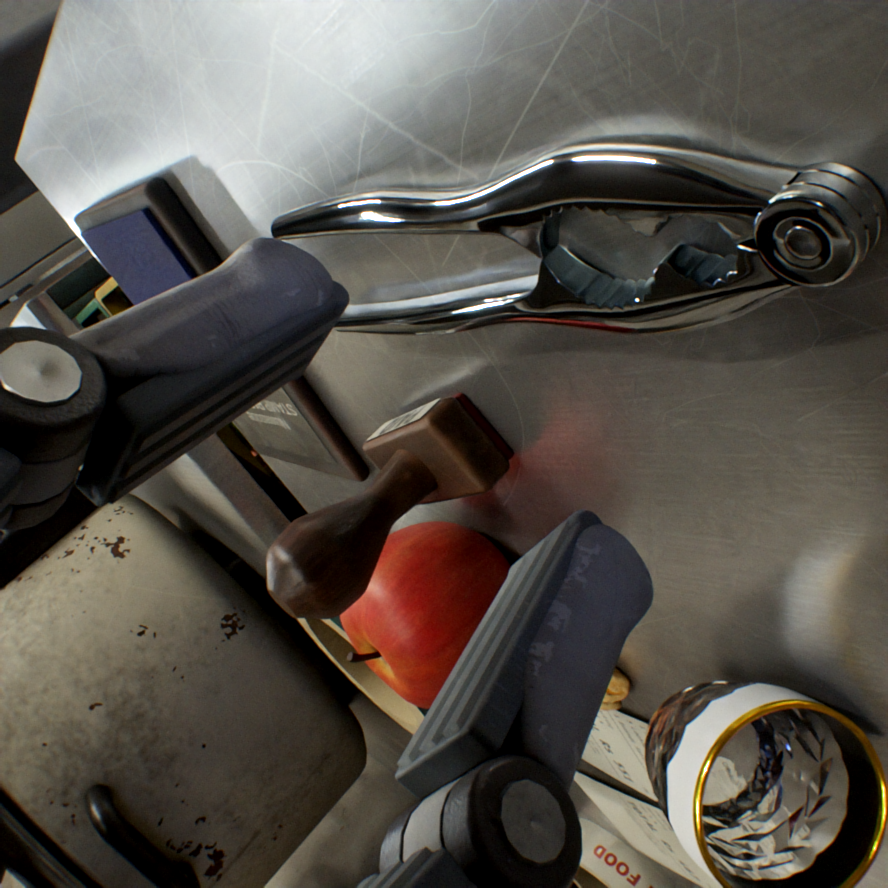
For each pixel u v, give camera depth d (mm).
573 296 180
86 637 579
